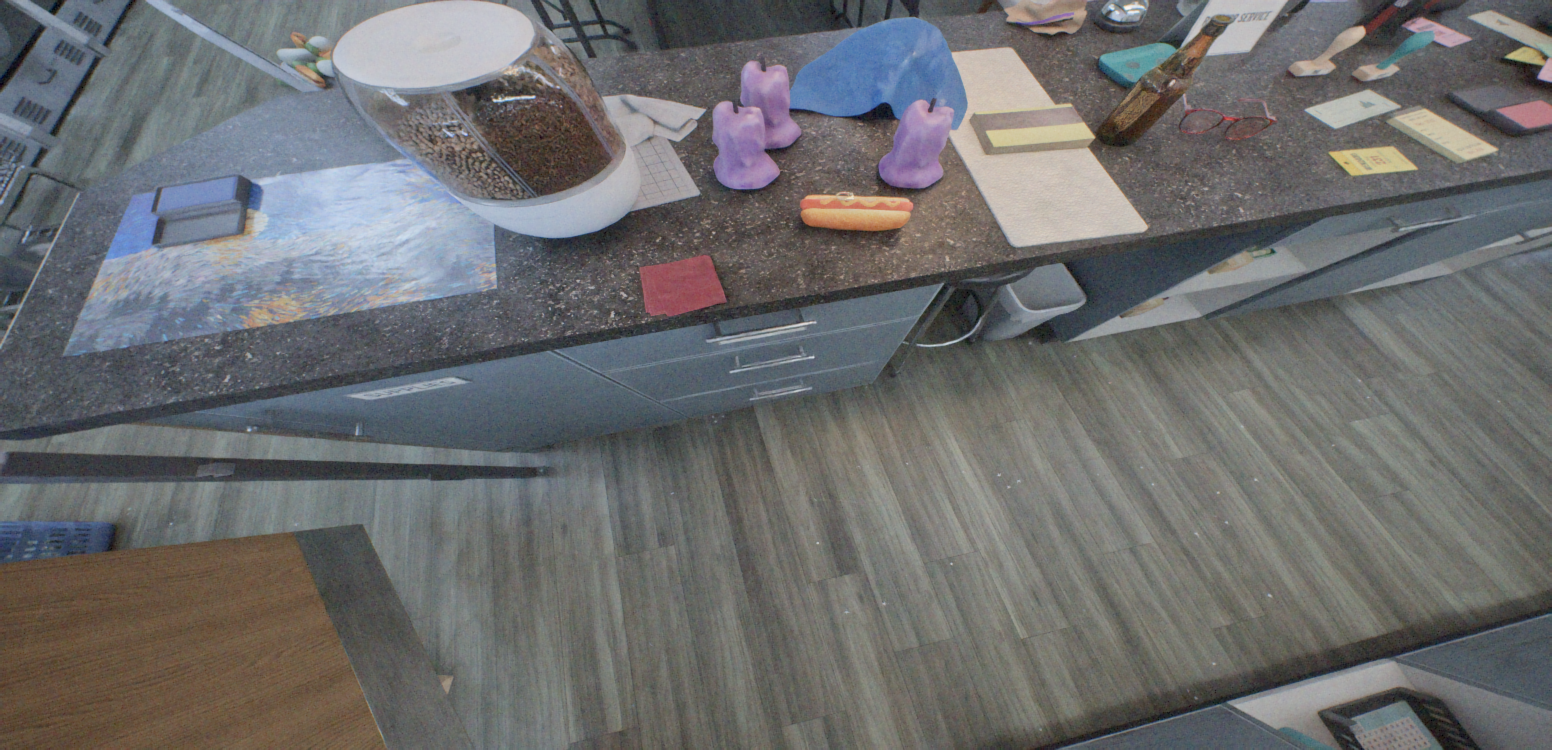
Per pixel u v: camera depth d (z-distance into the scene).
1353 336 1.518
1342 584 1.187
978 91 0.688
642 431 1.369
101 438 1.357
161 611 0.711
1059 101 0.684
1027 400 1.415
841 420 1.385
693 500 1.280
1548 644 0.969
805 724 1.056
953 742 1.041
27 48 2.094
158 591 0.726
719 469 1.319
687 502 1.277
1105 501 1.280
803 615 1.154
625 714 1.064
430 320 0.511
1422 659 1.003
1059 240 0.559
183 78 2.129
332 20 2.345
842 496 1.285
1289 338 1.515
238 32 2.296
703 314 0.520
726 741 1.042
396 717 0.858
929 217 0.580
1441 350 1.495
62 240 0.562
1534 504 1.278
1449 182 0.609
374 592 1.012
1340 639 1.132
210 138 0.645
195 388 0.474
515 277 0.538
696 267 0.538
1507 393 1.428
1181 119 0.666
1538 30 0.768
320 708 0.777
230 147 0.637
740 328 0.651
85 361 0.488
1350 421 1.386
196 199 0.572
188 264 0.545
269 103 0.679
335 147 0.637
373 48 0.358
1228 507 1.273
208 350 0.494
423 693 0.931
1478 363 1.474
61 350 0.494
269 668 0.764
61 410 0.463
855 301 0.638
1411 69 0.720
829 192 0.600
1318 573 1.199
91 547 1.186
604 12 2.381
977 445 1.351
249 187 0.597
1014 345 1.502
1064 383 1.441
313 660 0.822
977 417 1.390
